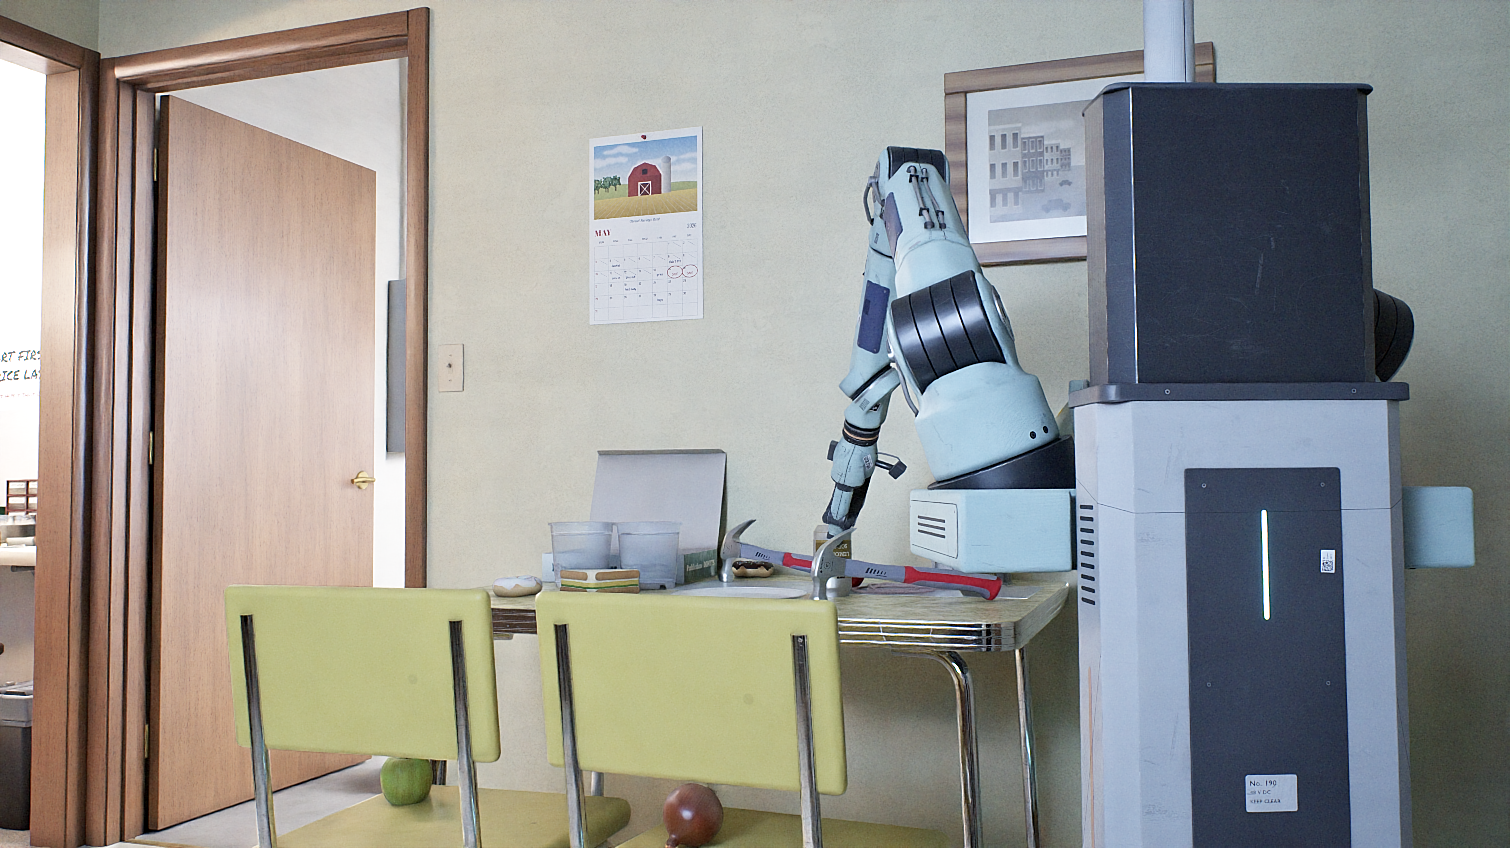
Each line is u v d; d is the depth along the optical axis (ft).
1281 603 3.612
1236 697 3.594
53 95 10.935
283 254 12.648
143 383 11.105
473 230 9.641
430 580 9.639
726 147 8.947
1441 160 7.380
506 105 9.587
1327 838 3.584
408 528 9.687
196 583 11.460
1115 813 3.628
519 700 9.330
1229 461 3.633
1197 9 7.887
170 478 11.200
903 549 8.384
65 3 10.733
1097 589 3.703
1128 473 3.632
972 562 3.900
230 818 11.496
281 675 5.140
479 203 9.633
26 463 16.351
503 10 9.632
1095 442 3.715
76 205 10.791
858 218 8.589
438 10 9.836
